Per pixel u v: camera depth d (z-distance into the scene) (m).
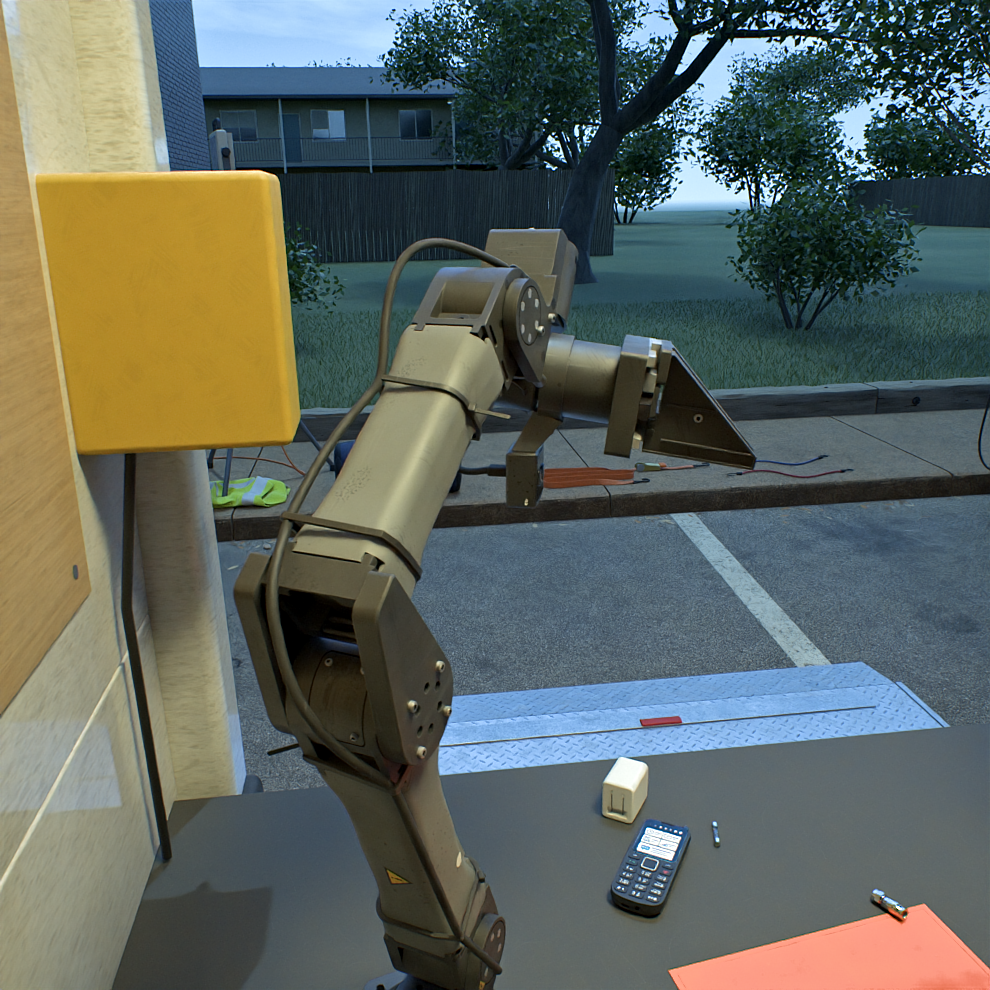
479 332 0.529
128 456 0.761
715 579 3.065
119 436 0.730
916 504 3.772
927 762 1.030
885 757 1.041
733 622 2.752
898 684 2.315
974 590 2.943
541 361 0.595
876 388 4.909
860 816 0.943
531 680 2.440
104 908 0.747
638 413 0.634
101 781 0.758
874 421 4.762
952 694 2.333
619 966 0.763
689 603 2.887
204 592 0.947
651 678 2.439
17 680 0.591
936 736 1.079
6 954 0.564
